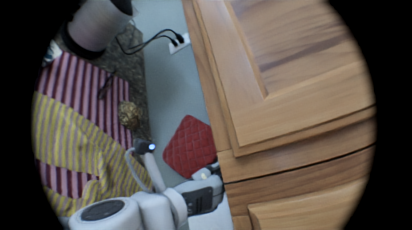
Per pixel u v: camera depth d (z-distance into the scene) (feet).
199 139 1.712
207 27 0.707
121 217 0.326
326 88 0.445
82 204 1.078
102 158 1.339
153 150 0.503
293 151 0.517
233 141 0.567
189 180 0.605
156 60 2.445
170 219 0.436
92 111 1.486
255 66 0.577
